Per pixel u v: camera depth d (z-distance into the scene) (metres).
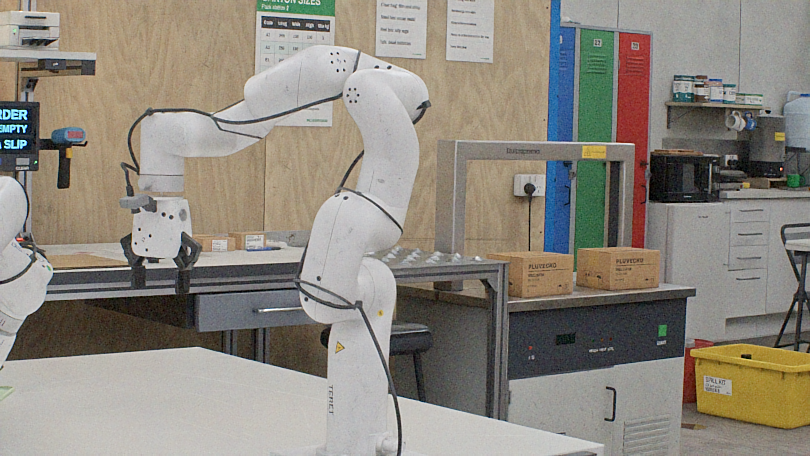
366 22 4.985
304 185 4.877
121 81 4.439
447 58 5.206
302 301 2.342
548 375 4.648
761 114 9.700
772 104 10.014
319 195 4.916
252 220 4.762
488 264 4.387
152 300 3.975
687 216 8.670
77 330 4.403
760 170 9.676
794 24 10.119
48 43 3.818
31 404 2.844
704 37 9.534
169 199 2.582
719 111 9.670
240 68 4.695
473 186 5.323
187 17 4.564
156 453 2.477
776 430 6.455
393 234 2.362
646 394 4.942
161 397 2.975
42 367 3.265
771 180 9.612
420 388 4.521
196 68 4.597
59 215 4.343
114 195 4.452
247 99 2.463
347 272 2.300
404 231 5.144
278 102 2.443
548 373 4.659
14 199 2.237
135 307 4.046
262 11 4.726
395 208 2.359
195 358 3.471
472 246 5.339
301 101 2.436
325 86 2.411
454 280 4.730
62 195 4.345
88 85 4.372
